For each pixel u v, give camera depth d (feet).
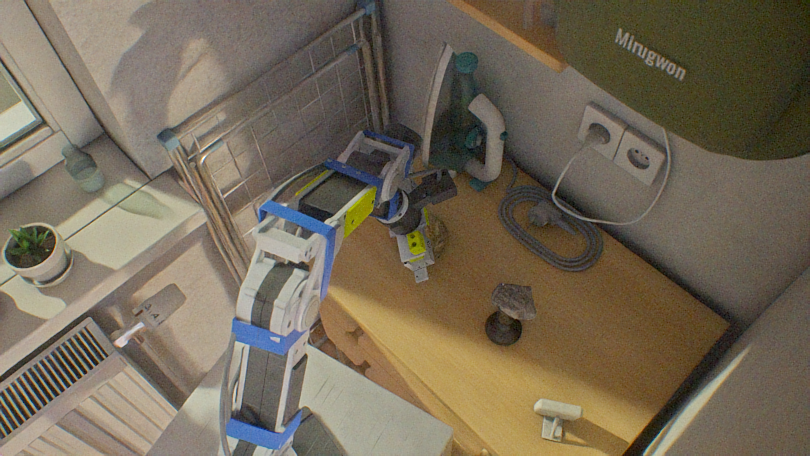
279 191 2.630
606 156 3.600
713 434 1.564
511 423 3.427
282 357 2.654
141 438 4.704
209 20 3.481
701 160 3.180
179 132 3.732
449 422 3.858
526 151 4.190
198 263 4.709
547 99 3.730
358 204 2.726
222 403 2.527
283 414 2.760
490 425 3.426
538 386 3.520
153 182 3.864
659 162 3.335
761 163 2.936
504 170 4.235
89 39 3.061
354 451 3.362
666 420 3.712
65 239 3.692
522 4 2.909
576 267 3.867
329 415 3.460
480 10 2.900
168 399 4.892
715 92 1.886
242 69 3.863
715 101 1.907
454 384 3.542
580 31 2.115
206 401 3.522
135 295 4.428
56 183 3.887
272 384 2.719
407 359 3.623
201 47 3.552
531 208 3.983
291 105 4.376
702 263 3.629
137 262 3.636
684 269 3.772
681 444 2.030
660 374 3.527
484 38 3.804
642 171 3.466
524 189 4.131
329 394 3.516
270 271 2.517
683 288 3.886
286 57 4.064
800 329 1.614
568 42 2.184
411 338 3.683
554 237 3.974
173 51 3.438
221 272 4.983
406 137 3.352
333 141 4.844
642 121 3.303
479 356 3.616
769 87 1.759
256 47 3.836
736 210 3.213
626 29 1.965
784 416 1.013
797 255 3.109
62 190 3.859
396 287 3.845
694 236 3.543
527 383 3.530
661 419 4.298
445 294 3.811
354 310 3.782
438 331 3.698
